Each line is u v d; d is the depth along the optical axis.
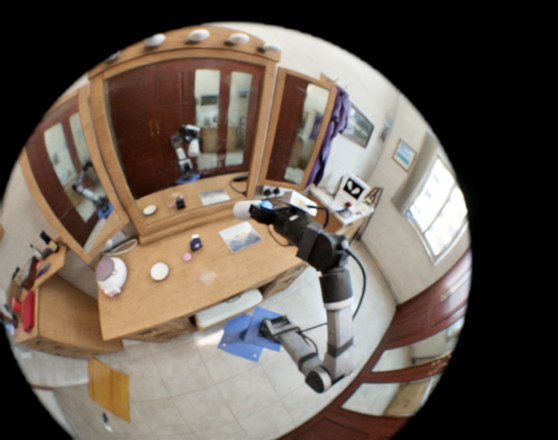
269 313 0.622
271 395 0.902
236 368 1.037
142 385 0.842
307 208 0.265
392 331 0.948
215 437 0.631
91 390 0.588
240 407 0.838
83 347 0.528
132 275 0.607
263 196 0.947
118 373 0.819
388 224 1.304
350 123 0.508
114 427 0.413
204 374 0.990
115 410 0.562
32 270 0.240
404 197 0.877
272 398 0.885
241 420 0.760
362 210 1.000
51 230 0.330
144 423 0.596
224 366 1.041
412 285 1.020
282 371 1.024
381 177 1.113
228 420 0.756
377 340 1.091
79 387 0.544
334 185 1.161
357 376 0.880
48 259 0.318
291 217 0.269
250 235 0.766
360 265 0.188
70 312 0.525
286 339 0.378
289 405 0.832
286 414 0.778
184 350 1.084
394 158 0.735
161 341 1.002
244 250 0.718
